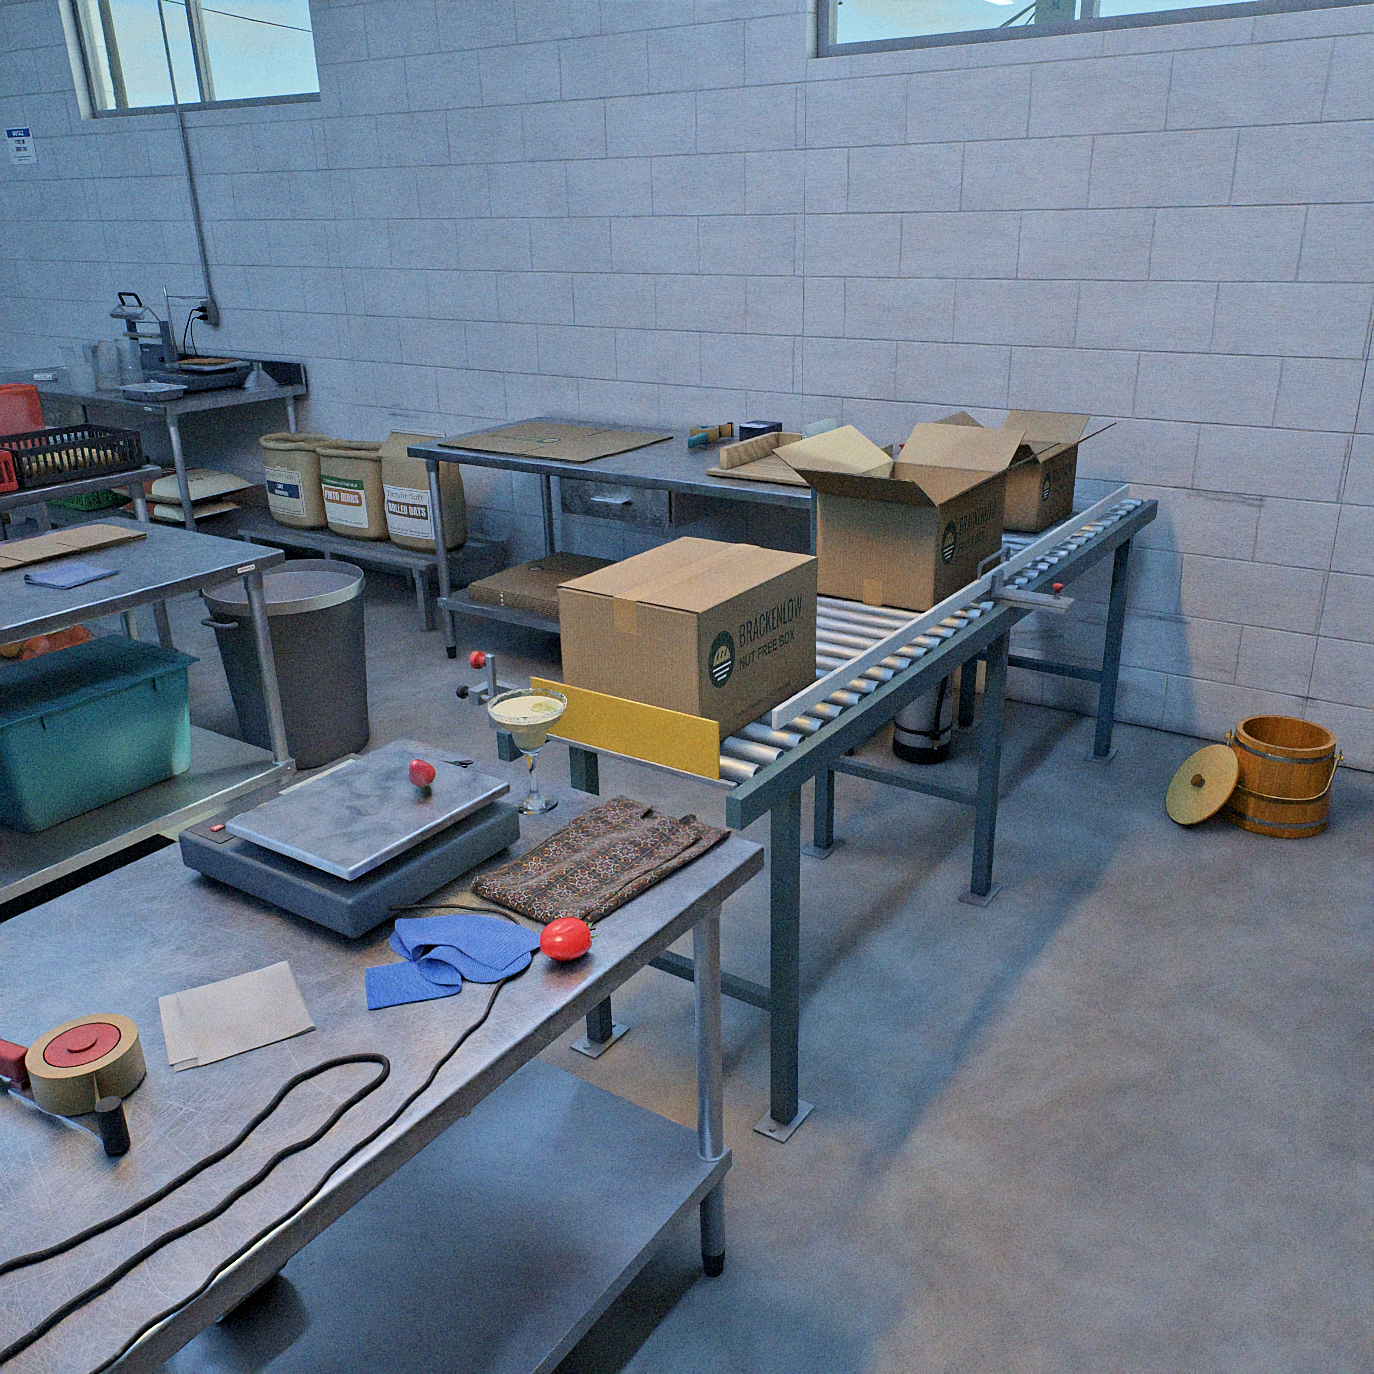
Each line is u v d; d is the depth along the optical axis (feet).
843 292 14.050
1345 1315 6.542
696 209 14.775
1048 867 10.872
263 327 19.828
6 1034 4.720
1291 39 10.960
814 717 7.614
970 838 11.387
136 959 5.166
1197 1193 7.333
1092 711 13.950
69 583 9.728
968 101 12.640
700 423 15.700
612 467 13.691
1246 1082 8.227
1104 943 9.761
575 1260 5.922
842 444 10.152
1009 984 9.279
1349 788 12.187
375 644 16.777
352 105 17.302
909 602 9.237
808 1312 6.603
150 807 10.503
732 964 9.589
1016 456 11.030
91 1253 3.725
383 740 13.754
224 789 10.796
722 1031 8.822
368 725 14.161
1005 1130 7.843
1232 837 11.313
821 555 9.540
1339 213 11.158
